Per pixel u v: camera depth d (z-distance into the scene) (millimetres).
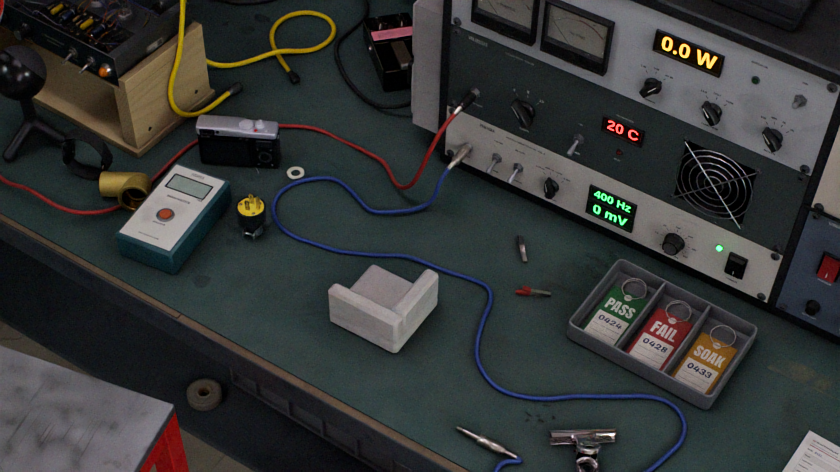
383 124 1807
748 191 1587
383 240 1665
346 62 1891
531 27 1489
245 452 2233
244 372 1560
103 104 1795
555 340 1571
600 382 1533
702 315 1570
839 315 1543
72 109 1786
